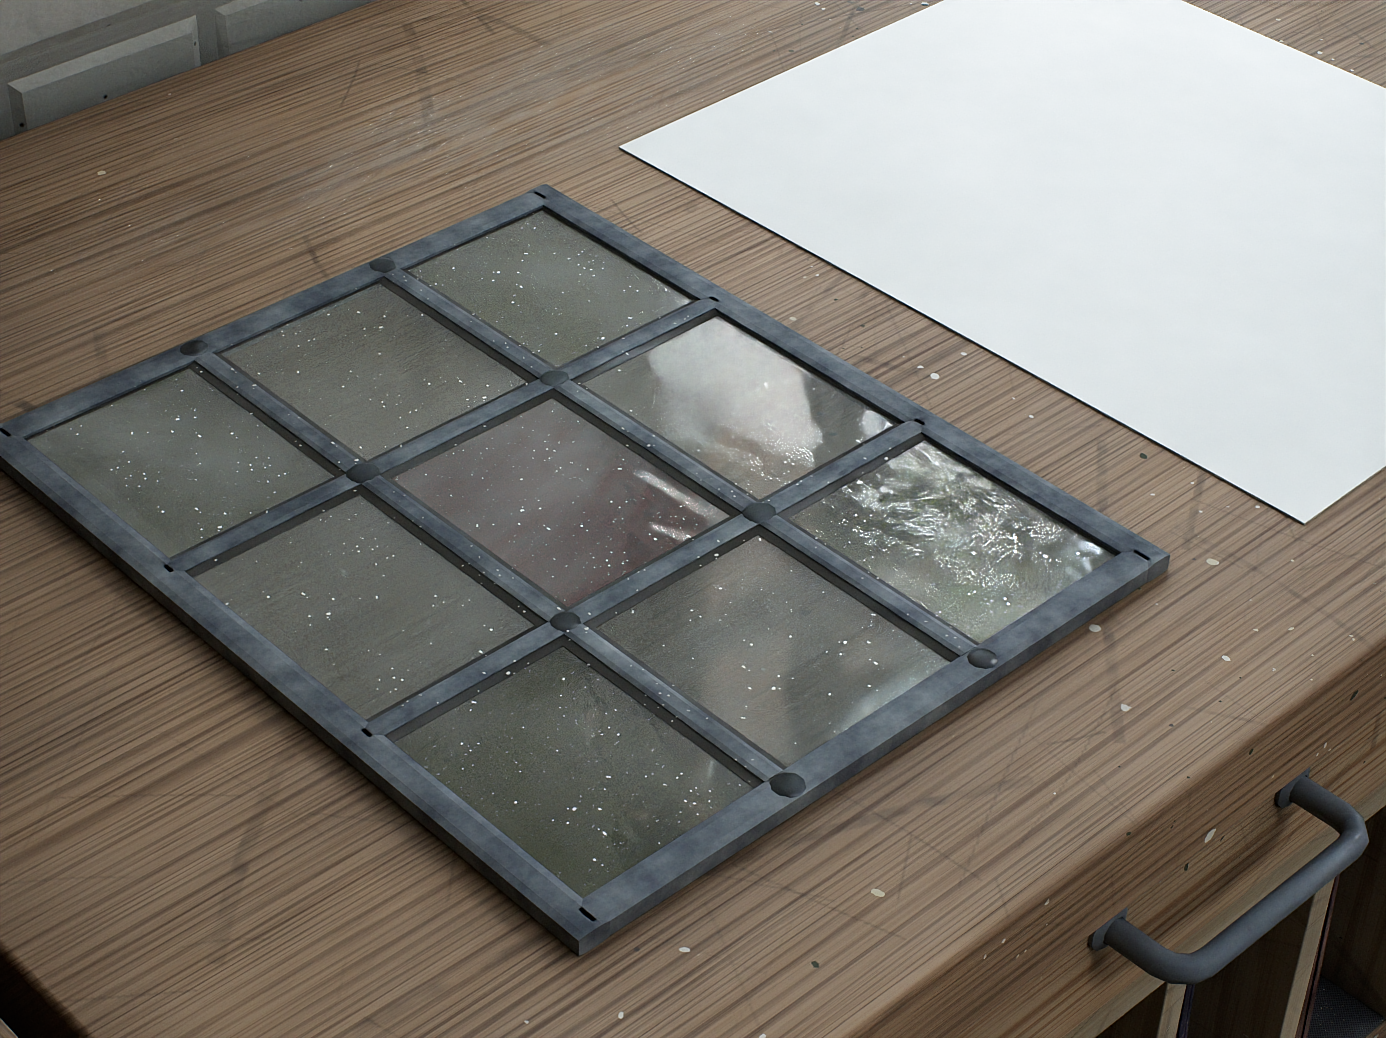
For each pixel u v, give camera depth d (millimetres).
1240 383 1002
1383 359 1018
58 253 1057
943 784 823
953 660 862
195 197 1094
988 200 1106
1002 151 1139
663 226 1084
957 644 865
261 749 828
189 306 1028
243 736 832
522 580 887
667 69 1193
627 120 1154
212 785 814
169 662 860
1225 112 1173
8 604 881
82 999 743
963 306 1040
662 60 1200
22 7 1132
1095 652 875
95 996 744
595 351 997
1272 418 984
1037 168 1128
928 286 1051
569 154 1129
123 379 974
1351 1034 1546
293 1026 737
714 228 1084
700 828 794
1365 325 1037
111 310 1024
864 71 1194
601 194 1103
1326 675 869
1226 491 949
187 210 1085
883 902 782
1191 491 948
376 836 798
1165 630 885
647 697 842
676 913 776
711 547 904
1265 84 1195
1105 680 864
